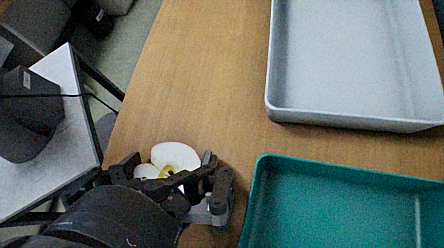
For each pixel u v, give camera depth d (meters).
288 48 0.306
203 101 0.300
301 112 0.223
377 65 0.274
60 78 0.647
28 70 0.514
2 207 0.516
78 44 1.719
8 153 0.513
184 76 0.320
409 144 0.234
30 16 1.423
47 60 0.693
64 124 0.578
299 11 0.328
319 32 0.308
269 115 0.258
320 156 0.249
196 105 0.300
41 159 0.550
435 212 0.187
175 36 0.352
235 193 0.251
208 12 0.360
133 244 0.101
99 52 1.631
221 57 0.322
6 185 0.539
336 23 0.309
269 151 0.262
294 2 0.336
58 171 0.527
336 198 0.227
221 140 0.277
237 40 0.328
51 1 1.557
